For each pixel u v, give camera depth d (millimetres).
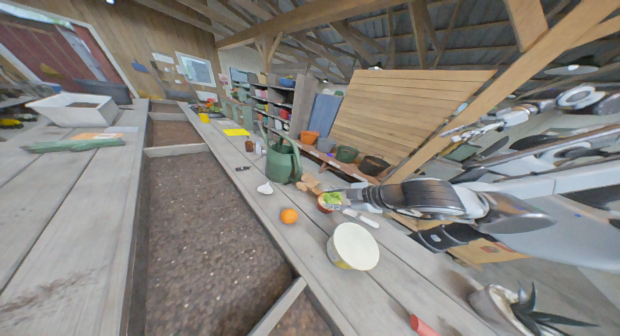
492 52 2688
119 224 342
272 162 539
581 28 667
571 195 386
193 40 3775
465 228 559
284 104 2136
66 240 294
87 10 2653
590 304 1024
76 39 3970
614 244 283
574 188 171
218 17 2473
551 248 347
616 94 312
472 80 1016
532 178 179
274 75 2133
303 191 597
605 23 647
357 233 346
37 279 238
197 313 266
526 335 240
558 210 348
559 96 339
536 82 3012
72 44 3549
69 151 559
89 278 250
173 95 3980
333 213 509
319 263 343
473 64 3102
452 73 1072
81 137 667
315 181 674
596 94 324
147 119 1085
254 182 593
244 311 278
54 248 279
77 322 207
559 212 346
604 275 1185
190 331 246
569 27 685
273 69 2650
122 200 403
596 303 1039
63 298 224
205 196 538
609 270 298
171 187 548
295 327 288
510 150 490
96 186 431
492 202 170
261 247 401
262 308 287
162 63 3682
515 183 183
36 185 397
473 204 175
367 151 1854
